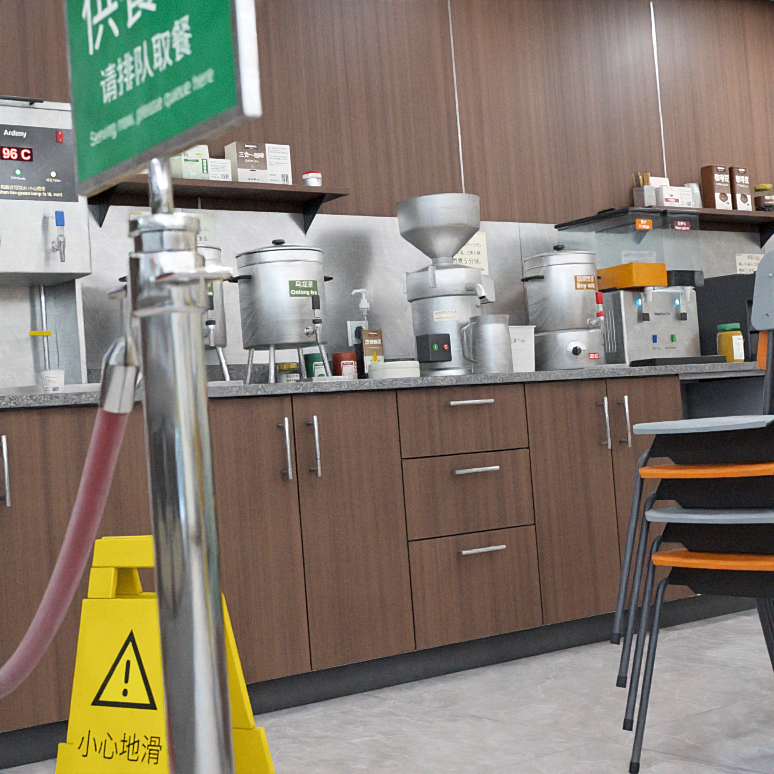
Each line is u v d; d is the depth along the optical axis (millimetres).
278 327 3897
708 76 5770
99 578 2124
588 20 5363
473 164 4951
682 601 4657
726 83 5838
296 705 3717
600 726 3197
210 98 961
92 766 2039
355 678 3839
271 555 3614
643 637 2774
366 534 3801
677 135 5625
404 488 3891
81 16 1138
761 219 5735
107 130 1105
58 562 1218
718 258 5707
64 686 3248
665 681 3674
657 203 5354
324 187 4343
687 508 2758
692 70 5712
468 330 4350
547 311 4607
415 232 4366
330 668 3792
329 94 4593
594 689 3639
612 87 5416
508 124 5068
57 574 1222
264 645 3581
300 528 3682
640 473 2743
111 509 3353
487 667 4095
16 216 3593
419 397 3948
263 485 3615
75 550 1198
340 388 3755
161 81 1023
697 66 5733
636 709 3352
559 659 4139
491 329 4210
